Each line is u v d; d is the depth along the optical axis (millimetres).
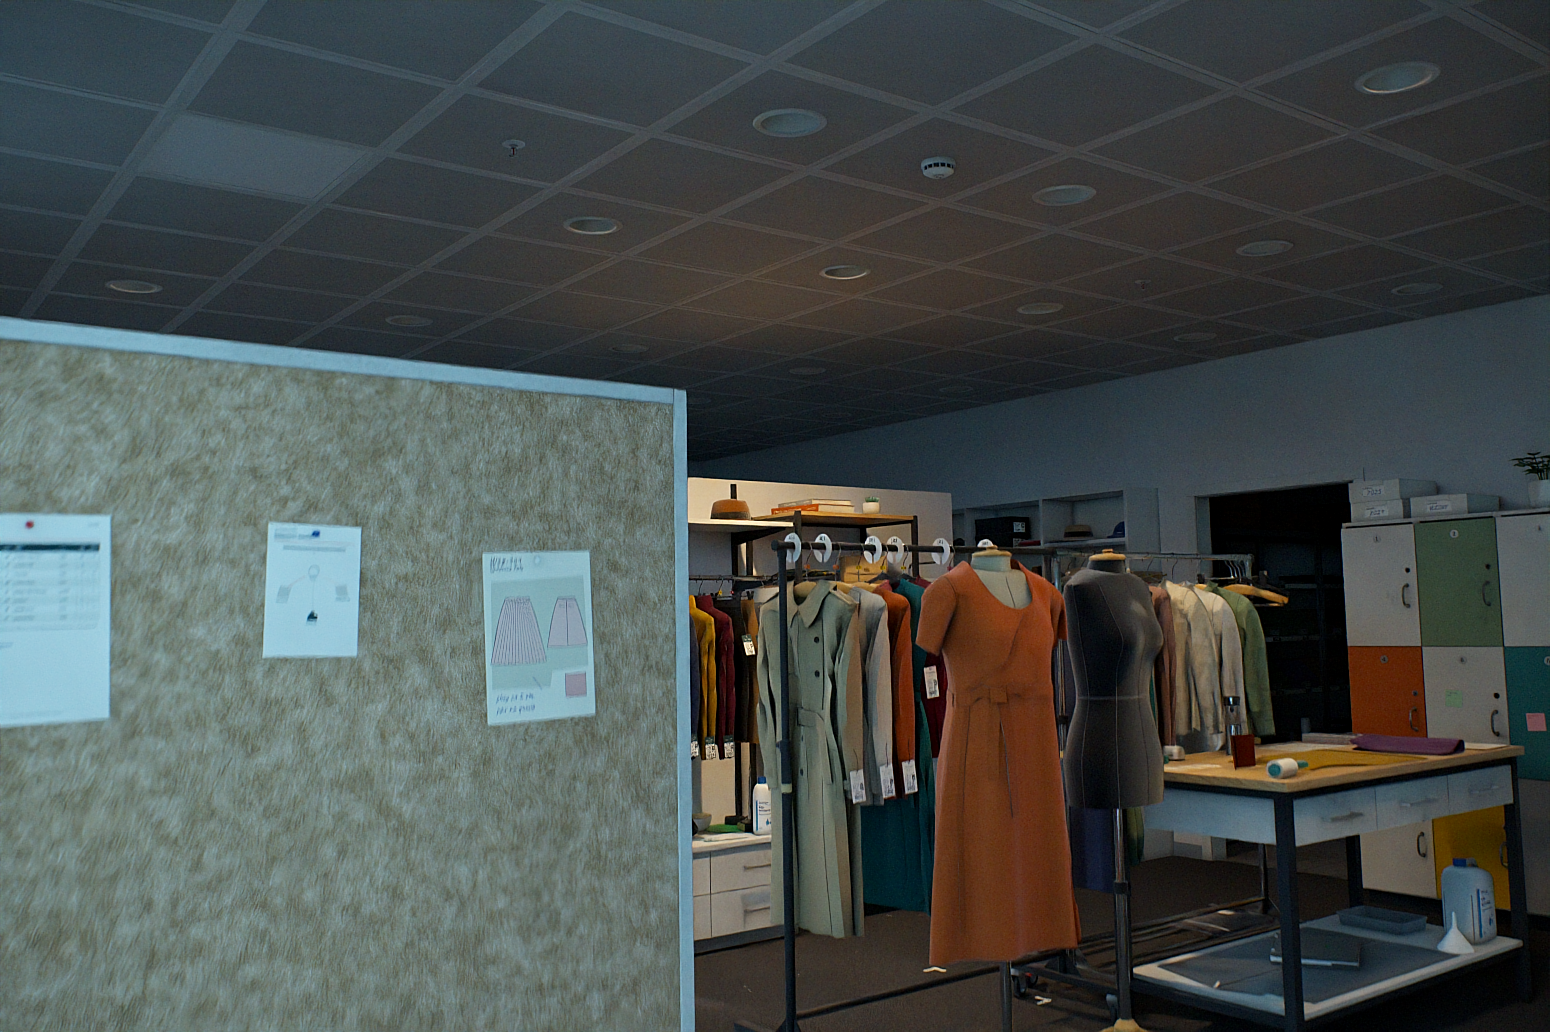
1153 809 4347
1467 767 4592
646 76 3563
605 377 7825
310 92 3625
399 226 4840
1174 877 7093
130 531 1973
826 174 4362
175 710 1989
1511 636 5851
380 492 2205
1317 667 9892
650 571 2505
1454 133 4106
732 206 4675
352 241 5014
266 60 3417
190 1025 1966
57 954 1871
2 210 4571
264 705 2067
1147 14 3248
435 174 4297
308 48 3352
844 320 6482
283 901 2059
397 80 3557
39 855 1868
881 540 7038
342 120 3827
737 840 5752
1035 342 7084
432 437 2268
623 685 2450
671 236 5029
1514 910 4742
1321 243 5296
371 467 2200
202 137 3943
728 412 9202
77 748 1907
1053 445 8628
